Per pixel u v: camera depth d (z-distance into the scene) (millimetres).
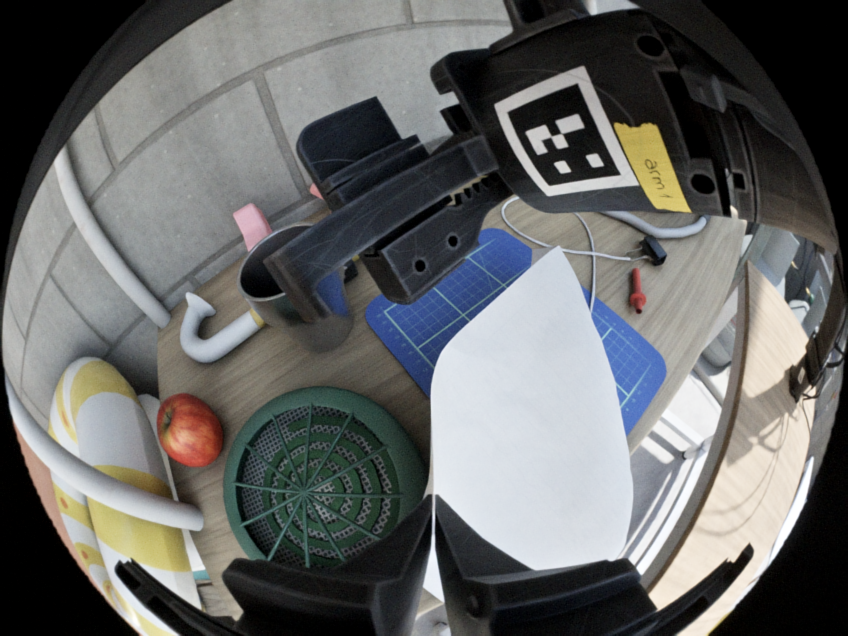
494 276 291
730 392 247
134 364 343
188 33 117
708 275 259
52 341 174
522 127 58
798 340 196
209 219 313
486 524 170
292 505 184
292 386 255
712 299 241
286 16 181
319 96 290
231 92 222
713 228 302
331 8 200
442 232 80
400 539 70
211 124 234
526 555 158
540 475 176
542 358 195
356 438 214
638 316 247
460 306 277
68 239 156
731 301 376
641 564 491
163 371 284
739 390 221
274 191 347
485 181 85
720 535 127
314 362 267
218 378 269
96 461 115
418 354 255
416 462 178
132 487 123
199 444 188
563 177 61
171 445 172
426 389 237
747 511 121
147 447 190
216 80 198
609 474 159
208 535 176
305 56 239
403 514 158
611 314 250
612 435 167
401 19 252
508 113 59
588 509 157
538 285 205
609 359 228
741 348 262
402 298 83
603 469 161
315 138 70
